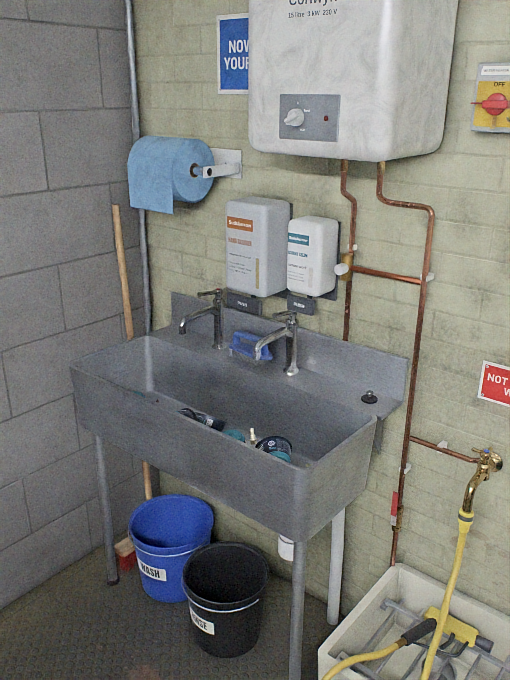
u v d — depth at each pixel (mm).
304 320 1816
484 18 1276
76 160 1889
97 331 2114
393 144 1200
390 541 1850
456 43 1325
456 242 1452
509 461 1527
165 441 1659
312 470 1364
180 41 1811
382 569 1904
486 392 1510
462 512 1483
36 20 1687
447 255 1476
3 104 1675
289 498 1408
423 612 1729
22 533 2081
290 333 1757
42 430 2040
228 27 1684
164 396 2114
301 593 1554
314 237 1574
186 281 2097
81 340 2072
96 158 1942
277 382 1769
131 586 2190
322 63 1210
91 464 2244
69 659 1909
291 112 1265
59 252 1923
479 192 1385
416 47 1176
